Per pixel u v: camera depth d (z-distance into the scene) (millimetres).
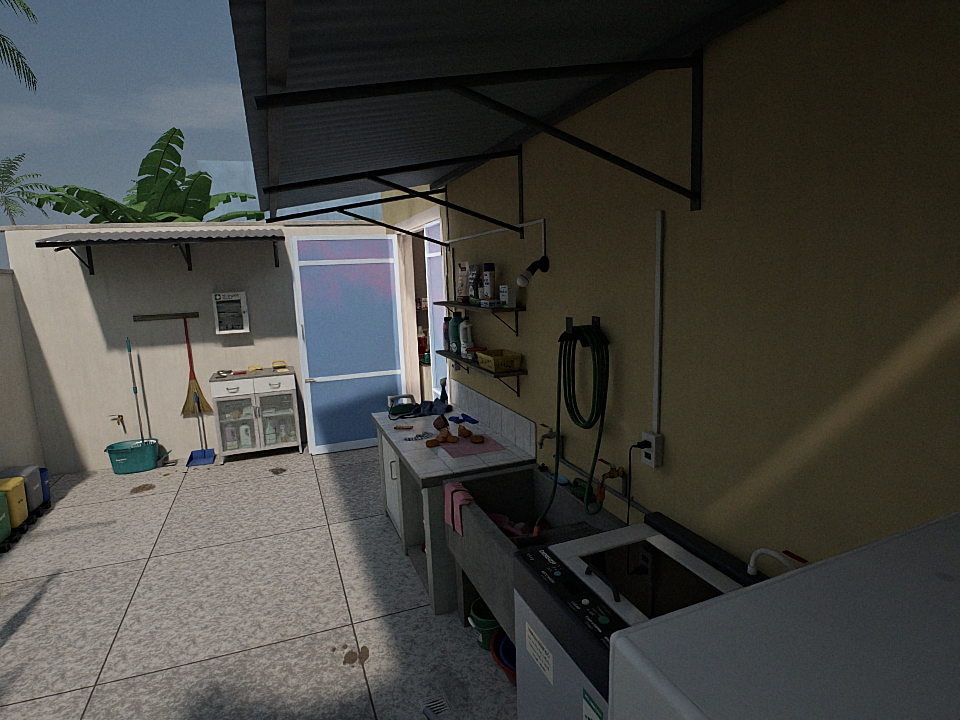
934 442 1080
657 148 1780
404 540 3419
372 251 5385
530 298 2779
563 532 2251
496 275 3167
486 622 2477
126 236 4482
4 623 2810
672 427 1850
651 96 1779
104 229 4994
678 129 1680
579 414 2343
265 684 2358
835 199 1230
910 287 1097
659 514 1841
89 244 4261
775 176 1374
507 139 2628
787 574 366
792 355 1382
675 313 1781
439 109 1851
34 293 4861
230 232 4975
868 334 1191
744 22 1336
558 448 2379
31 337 4902
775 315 1419
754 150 1425
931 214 1045
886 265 1138
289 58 1133
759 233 1440
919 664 274
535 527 2211
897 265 1117
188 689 2332
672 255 1767
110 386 5206
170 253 5230
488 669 2414
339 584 3144
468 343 3379
